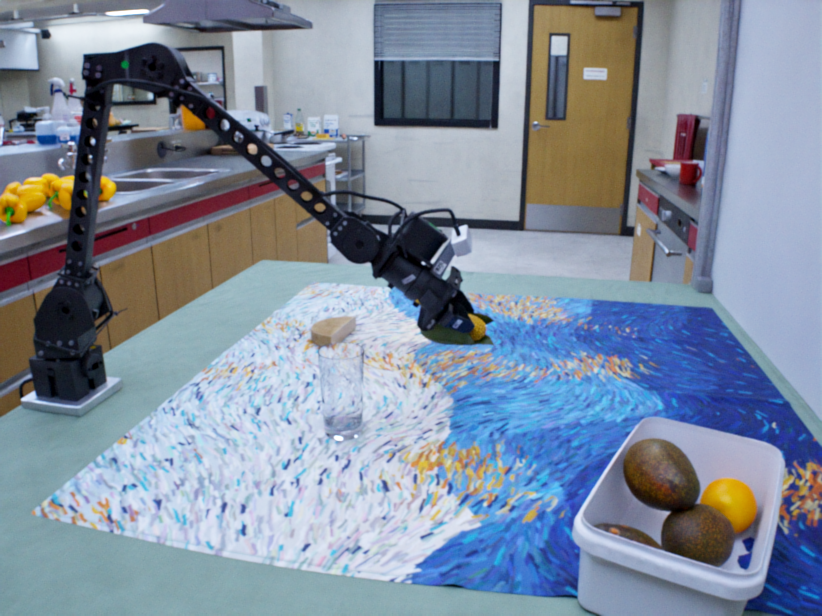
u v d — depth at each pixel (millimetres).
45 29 10614
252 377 1141
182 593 626
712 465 755
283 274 1817
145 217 2210
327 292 1650
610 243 5891
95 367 1036
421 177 6415
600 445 923
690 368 1194
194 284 2588
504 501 792
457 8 5852
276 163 961
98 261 1992
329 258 4981
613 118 5932
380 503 786
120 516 743
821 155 1037
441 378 1148
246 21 4433
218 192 2740
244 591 634
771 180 1276
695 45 4673
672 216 2518
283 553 692
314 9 6110
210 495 793
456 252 988
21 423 953
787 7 1190
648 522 742
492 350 1279
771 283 1252
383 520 753
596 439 940
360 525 743
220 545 701
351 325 1363
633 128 5916
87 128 910
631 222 6180
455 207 6443
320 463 873
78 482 807
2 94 10630
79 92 11076
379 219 6612
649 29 5642
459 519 754
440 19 5911
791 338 1133
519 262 5142
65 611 590
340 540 716
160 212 2303
